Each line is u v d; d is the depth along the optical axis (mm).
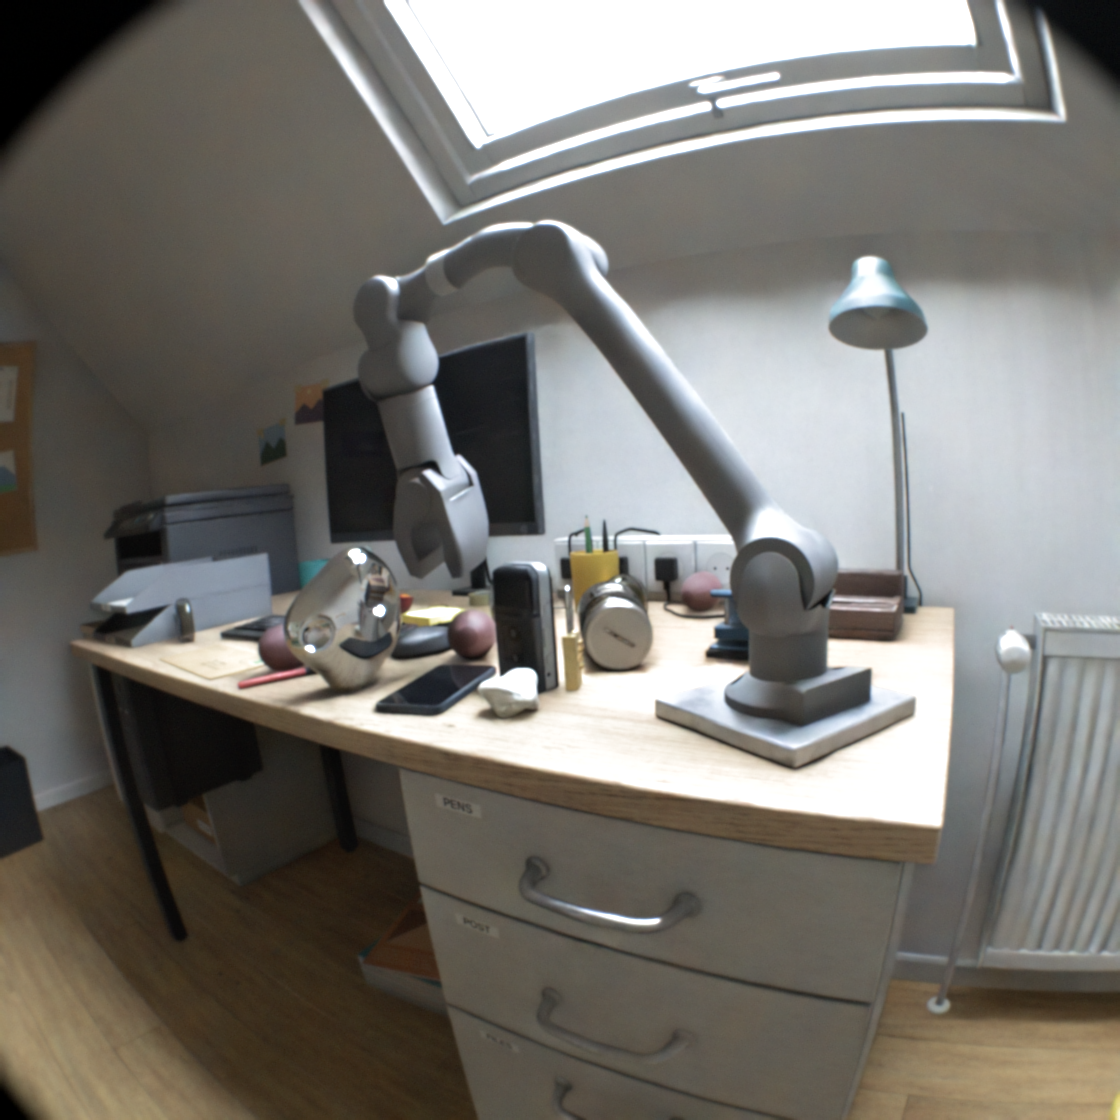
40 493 1822
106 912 1297
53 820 1754
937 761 419
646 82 881
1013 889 848
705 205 967
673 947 456
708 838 426
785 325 1011
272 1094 838
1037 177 673
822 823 372
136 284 1481
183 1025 965
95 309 1619
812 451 1035
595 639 711
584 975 508
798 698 474
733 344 1064
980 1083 756
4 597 1716
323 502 1661
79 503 1979
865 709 496
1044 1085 694
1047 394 813
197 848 1579
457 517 723
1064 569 851
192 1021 983
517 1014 565
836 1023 397
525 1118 608
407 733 555
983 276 822
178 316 1571
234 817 1505
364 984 1184
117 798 1996
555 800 471
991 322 835
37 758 1829
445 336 1366
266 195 1150
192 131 999
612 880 473
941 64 643
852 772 421
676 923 426
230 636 1020
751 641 528
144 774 1103
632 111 917
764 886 410
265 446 1766
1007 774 946
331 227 1206
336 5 778
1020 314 806
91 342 1784
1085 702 763
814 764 442
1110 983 841
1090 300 734
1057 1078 696
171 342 1685
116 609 1010
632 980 483
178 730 1174
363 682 689
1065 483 827
